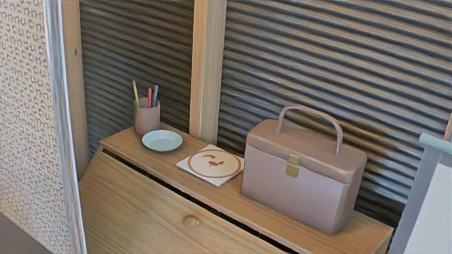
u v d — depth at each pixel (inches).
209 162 56.35
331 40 50.18
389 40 46.02
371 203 54.52
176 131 62.97
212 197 51.44
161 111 71.35
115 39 71.91
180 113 68.80
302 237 46.59
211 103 61.76
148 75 70.20
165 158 57.40
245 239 48.07
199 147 59.92
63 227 47.28
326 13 49.39
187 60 63.97
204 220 50.65
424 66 44.90
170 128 63.55
